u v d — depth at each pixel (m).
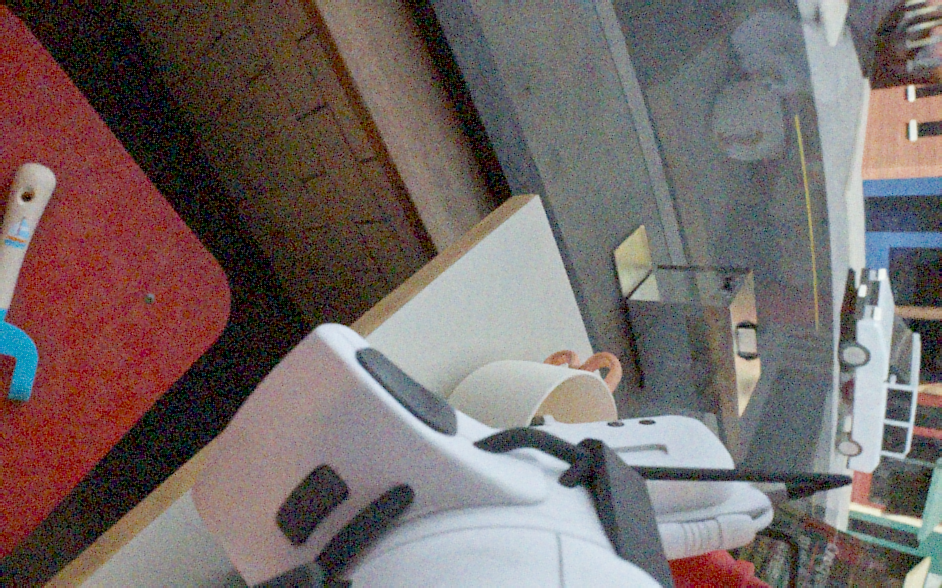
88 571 0.190
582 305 0.681
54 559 0.709
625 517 0.103
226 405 0.919
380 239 0.640
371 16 0.456
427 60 0.507
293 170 0.678
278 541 0.111
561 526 0.095
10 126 0.346
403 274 0.654
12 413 0.360
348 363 0.114
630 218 1.948
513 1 1.421
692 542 0.148
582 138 1.694
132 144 0.780
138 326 0.438
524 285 0.382
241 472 0.116
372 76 0.464
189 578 0.220
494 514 0.097
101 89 0.731
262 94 0.609
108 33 0.725
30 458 0.370
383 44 0.469
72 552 0.730
